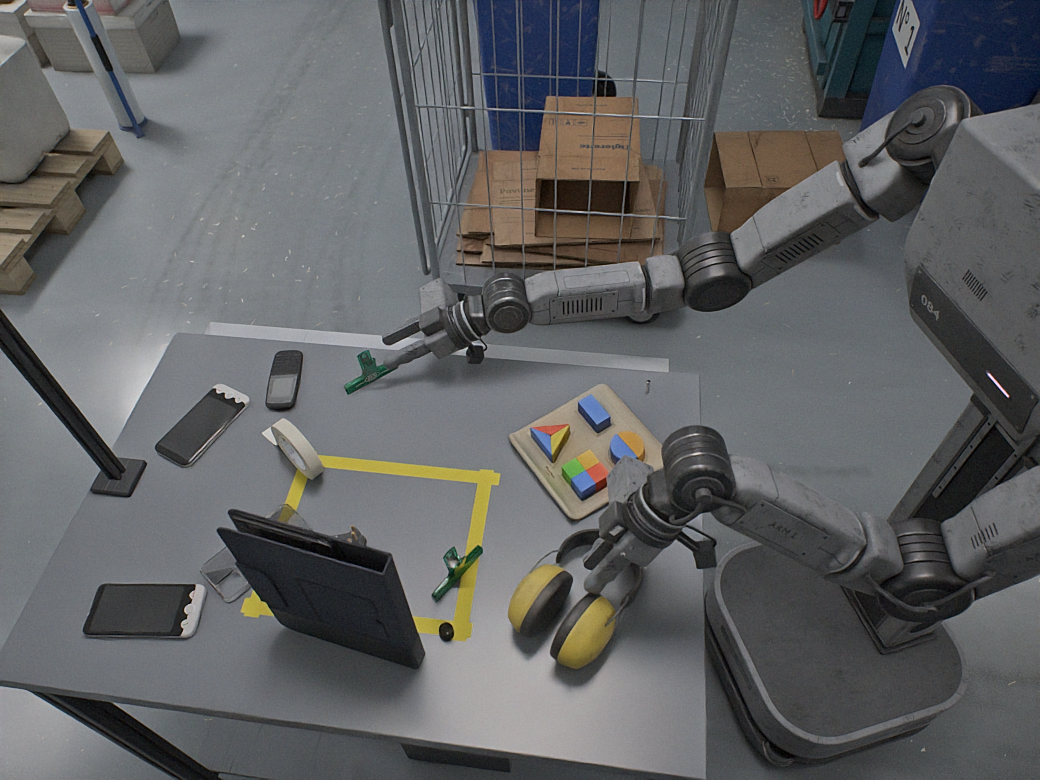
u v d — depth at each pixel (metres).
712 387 2.356
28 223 2.741
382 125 3.302
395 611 0.817
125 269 2.787
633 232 2.405
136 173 3.149
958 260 0.865
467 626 0.990
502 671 0.953
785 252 1.064
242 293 2.687
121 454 1.178
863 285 2.604
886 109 2.702
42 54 3.699
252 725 1.567
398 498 1.112
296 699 0.941
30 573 2.049
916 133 0.912
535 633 0.942
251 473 1.148
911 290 0.964
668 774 0.875
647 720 0.911
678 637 0.972
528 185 2.574
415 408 1.212
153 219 2.960
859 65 3.057
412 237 2.840
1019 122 0.807
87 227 2.944
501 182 2.590
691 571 1.026
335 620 0.905
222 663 0.972
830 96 3.134
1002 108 2.512
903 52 2.552
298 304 2.644
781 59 3.518
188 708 0.944
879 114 2.781
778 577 1.692
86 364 2.507
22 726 1.805
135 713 1.814
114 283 2.743
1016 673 1.799
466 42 2.513
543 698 0.931
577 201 2.505
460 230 2.246
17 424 2.363
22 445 2.313
